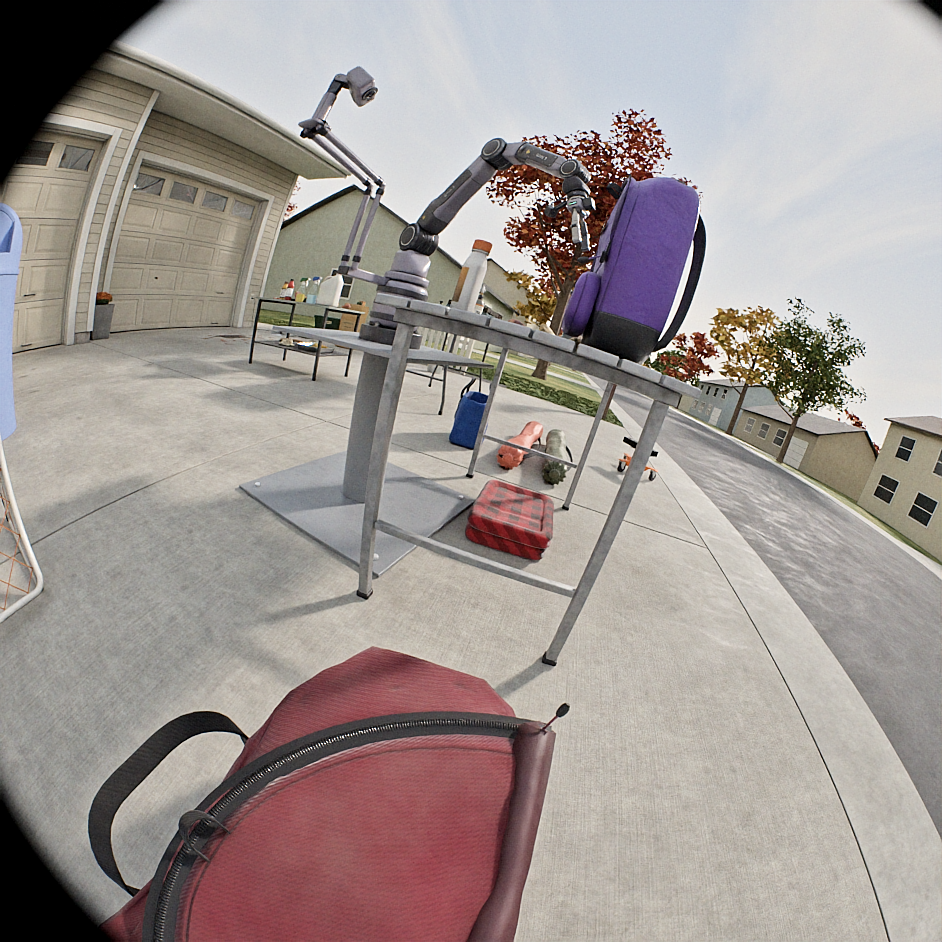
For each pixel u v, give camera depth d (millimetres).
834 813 443
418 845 182
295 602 680
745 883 322
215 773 286
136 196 1579
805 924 205
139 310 2616
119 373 1342
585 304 521
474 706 346
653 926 262
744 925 240
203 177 2359
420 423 2262
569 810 462
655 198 433
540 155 640
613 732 648
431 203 814
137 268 2250
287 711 253
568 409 5205
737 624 1178
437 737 287
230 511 837
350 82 343
